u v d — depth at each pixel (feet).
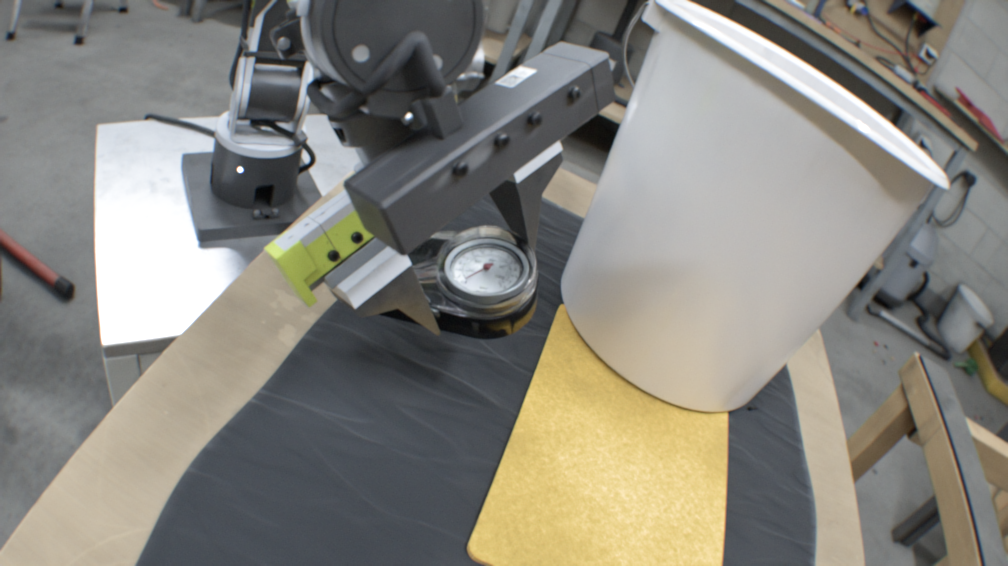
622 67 7.255
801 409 1.747
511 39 6.391
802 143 1.042
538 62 0.837
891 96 5.292
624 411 1.459
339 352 1.314
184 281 1.595
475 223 1.896
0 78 4.701
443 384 1.354
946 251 7.829
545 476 1.231
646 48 7.770
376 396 1.262
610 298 1.497
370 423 1.204
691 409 1.547
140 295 1.493
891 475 4.677
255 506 0.969
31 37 5.589
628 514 1.217
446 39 0.691
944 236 7.718
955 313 7.676
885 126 1.480
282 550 0.926
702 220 1.242
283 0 1.469
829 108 0.949
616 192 1.450
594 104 0.842
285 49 0.832
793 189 1.098
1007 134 6.413
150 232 1.685
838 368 5.792
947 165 5.469
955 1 5.699
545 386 1.437
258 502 0.977
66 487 0.827
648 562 1.133
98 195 1.715
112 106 4.976
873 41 6.572
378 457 1.149
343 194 0.998
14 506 2.117
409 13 0.657
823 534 1.350
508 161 0.782
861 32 6.571
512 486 1.186
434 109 0.715
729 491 1.375
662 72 1.262
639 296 1.423
